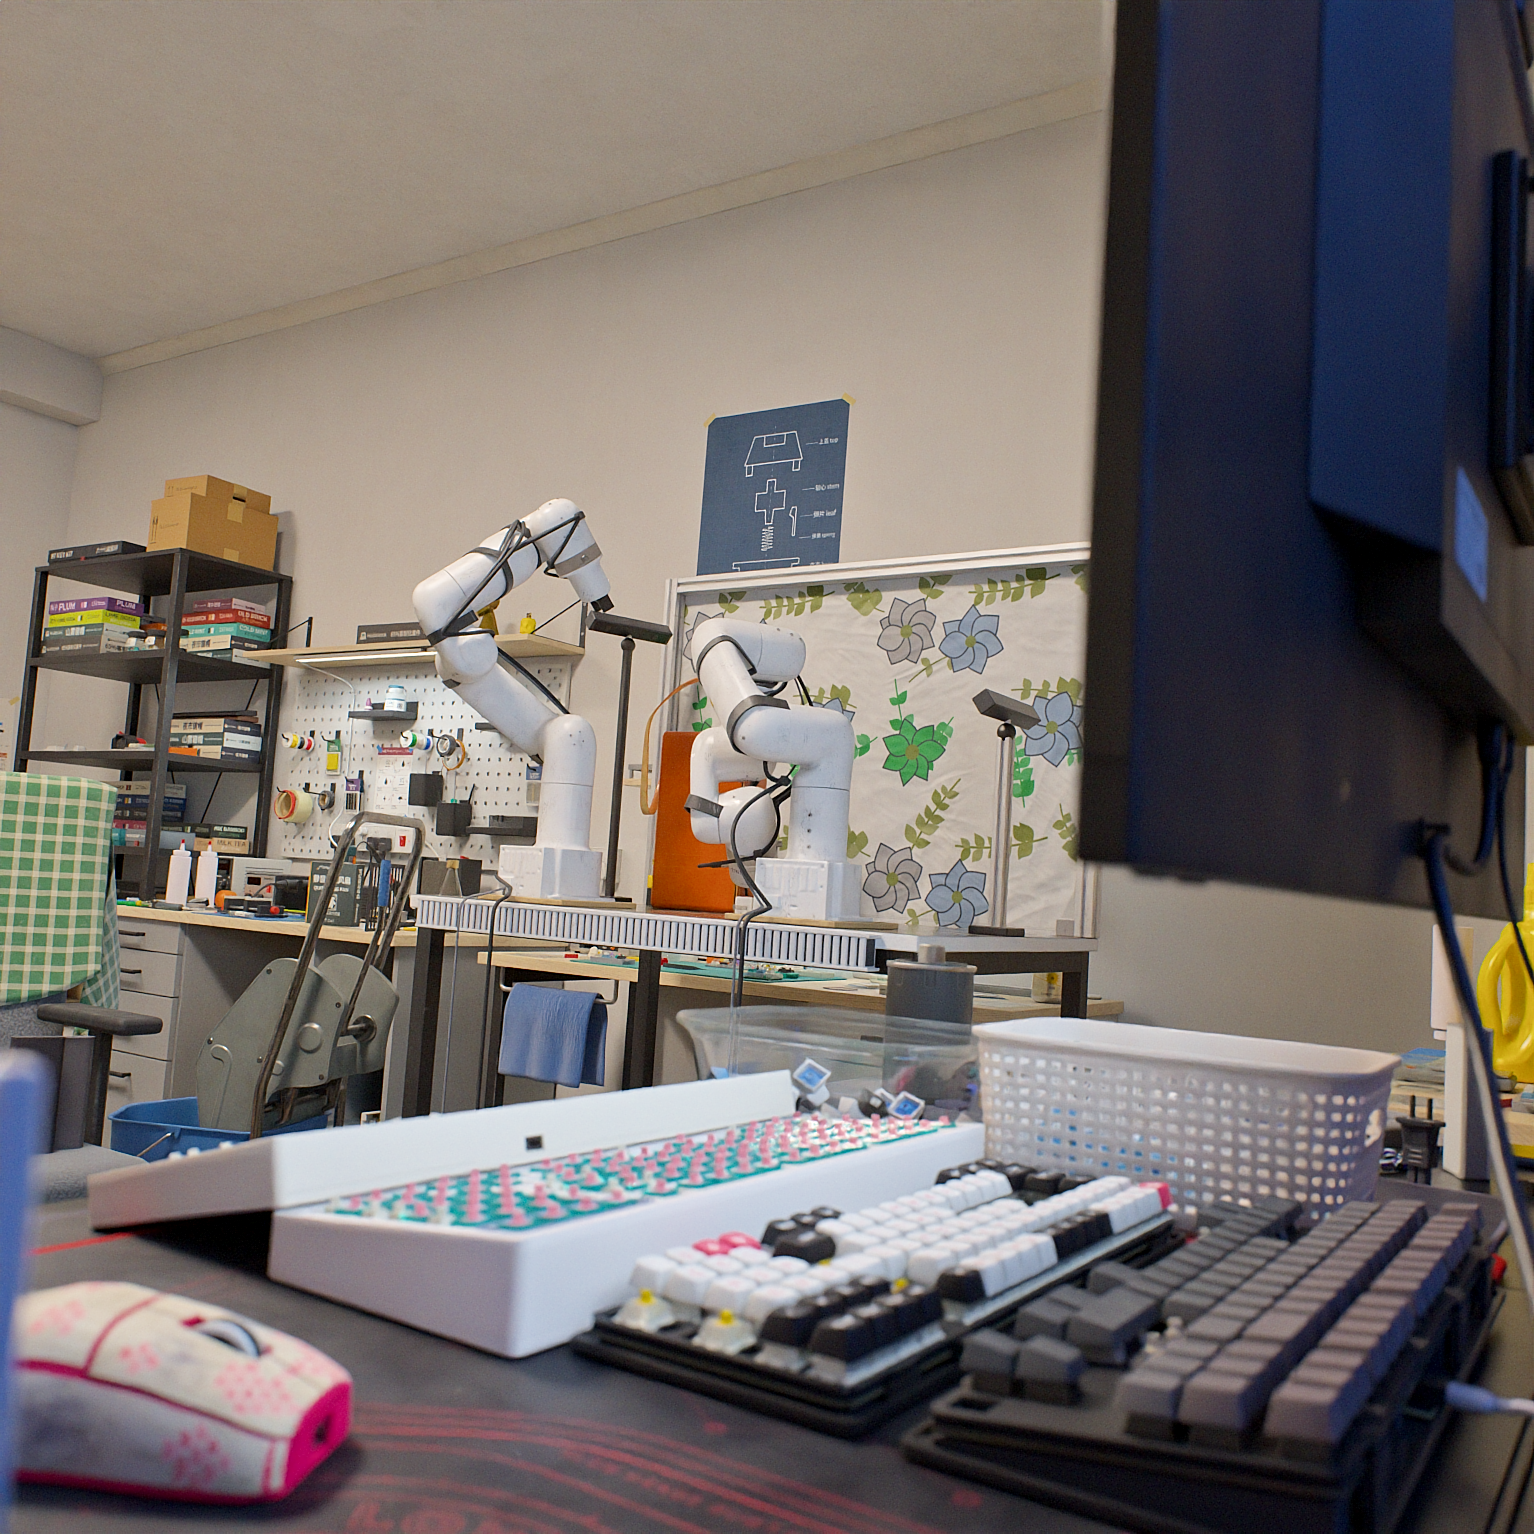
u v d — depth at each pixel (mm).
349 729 4152
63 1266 565
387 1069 3121
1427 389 416
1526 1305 677
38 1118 160
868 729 2432
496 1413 441
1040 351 3048
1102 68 2958
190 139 3498
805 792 1845
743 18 2867
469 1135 656
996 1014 2334
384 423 4248
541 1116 698
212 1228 637
